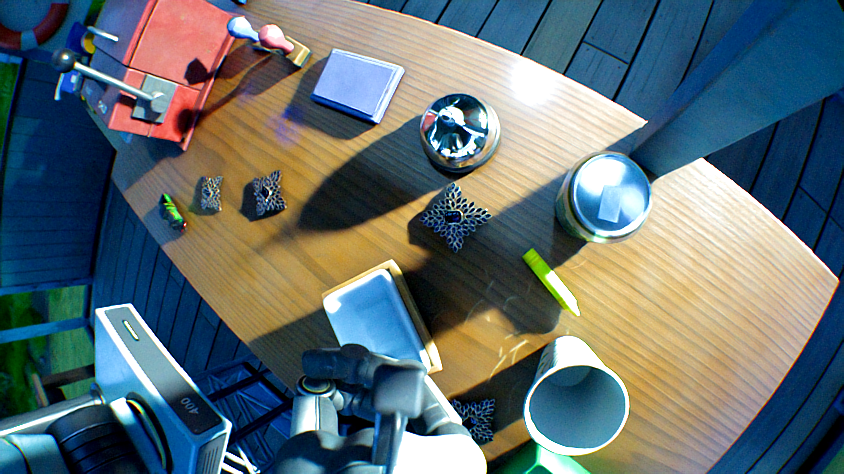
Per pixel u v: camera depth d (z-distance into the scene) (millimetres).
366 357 228
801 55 59
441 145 314
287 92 436
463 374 361
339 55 386
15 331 1960
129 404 464
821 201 642
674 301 271
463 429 170
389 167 382
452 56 345
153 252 2002
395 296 333
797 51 59
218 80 496
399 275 346
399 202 380
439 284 367
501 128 331
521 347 335
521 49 1063
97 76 324
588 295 306
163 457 420
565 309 306
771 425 732
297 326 448
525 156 324
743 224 236
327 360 220
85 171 2039
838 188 603
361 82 376
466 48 338
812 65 58
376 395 110
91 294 2611
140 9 347
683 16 804
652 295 280
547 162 315
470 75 339
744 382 236
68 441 314
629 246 288
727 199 242
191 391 475
